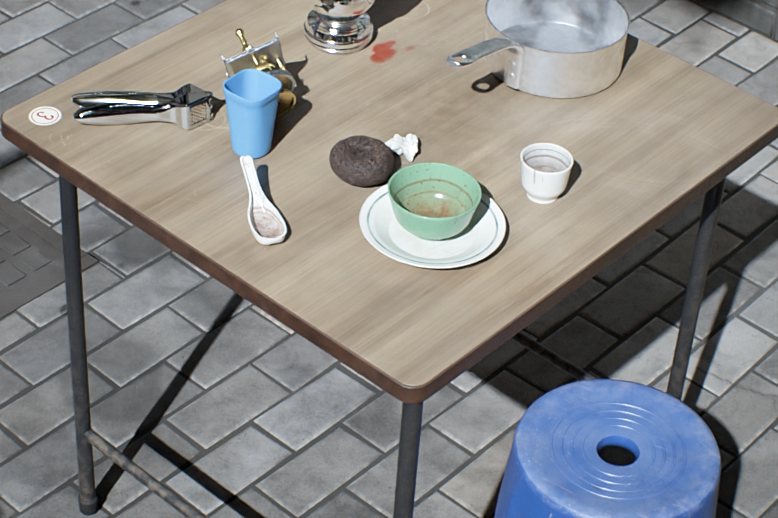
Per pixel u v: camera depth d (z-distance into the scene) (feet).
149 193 7.737
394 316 7.188
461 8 9.017
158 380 10.484
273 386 10.493
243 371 10.580
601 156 8.091
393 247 7.465
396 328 7.133
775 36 13.619
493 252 7.528
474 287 7.348
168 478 9.892
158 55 8.570
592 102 8.422
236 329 10.853
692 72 8.663
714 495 7.946
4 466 9.887
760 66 13.391
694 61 13.389
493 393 10.520
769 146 12.598
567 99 8.431
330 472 9.974
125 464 9.129
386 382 6.942
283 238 7.477
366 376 7.014
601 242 7.611
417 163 7.637
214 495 9.798
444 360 7.000
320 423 10.266
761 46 13.608
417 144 8.099
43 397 10.328
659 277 11.414
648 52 8.783
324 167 7.935
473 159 8.030
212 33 8.739
